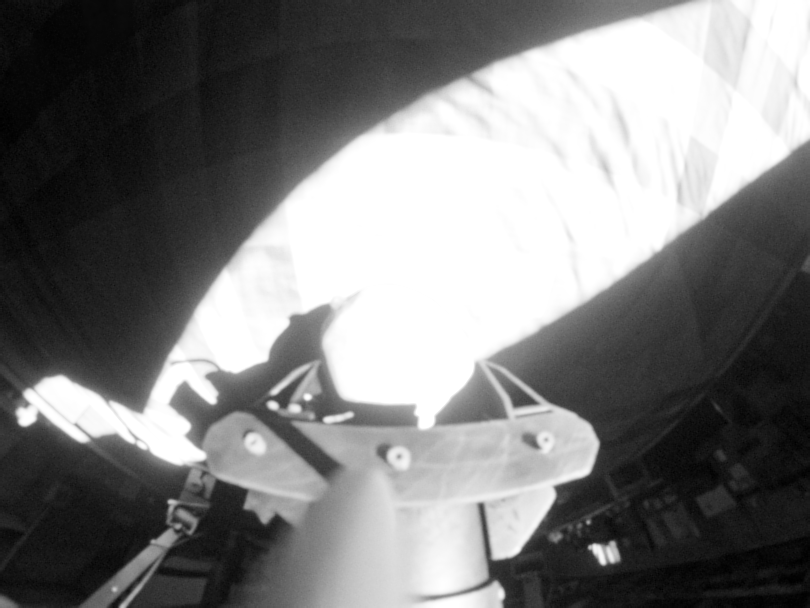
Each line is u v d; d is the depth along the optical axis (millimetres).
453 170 111
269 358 183
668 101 66
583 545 3543
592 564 2986
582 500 3970
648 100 70
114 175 86
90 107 53
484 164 109
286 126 95
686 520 1499
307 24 62
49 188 71
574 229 125
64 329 175
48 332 183
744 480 985
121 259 124
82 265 121
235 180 108
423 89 87
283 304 155
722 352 212
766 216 85
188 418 267
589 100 80
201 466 408
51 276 121
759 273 124
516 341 173
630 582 1766
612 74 67
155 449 448
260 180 110
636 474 2605
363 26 66
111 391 269
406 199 120
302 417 63
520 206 120
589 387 209
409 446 55
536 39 65
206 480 394
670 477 2056
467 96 89
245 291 148
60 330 177
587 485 1989
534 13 56
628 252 130
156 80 60
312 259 138
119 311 156
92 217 98
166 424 301
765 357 1022
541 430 56
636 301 151
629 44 53
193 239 124
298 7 55
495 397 98
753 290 139
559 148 99
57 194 77
